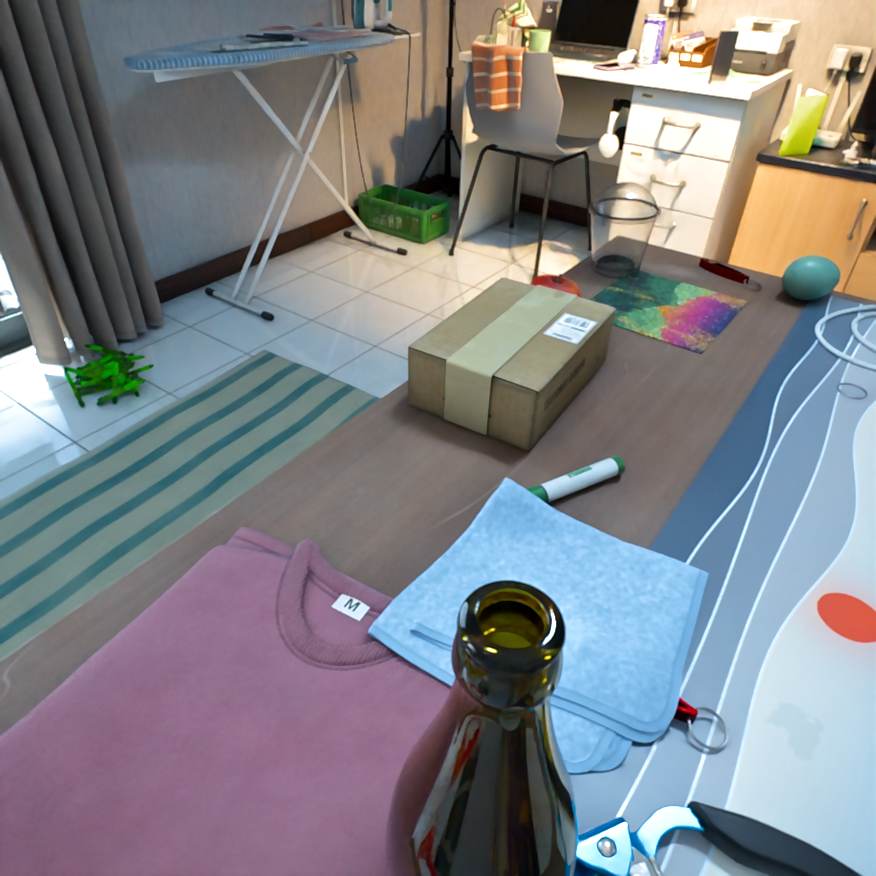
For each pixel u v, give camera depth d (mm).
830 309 872
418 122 3243
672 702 405
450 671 420
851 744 401
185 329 2291
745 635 462
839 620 474
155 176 2249
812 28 2319
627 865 325
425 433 641
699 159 2230
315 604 469
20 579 1405
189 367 2096
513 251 2915
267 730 392
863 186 2101
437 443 629
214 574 478
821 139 2275
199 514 1571
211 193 2451
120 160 1937
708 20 2489
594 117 2805
